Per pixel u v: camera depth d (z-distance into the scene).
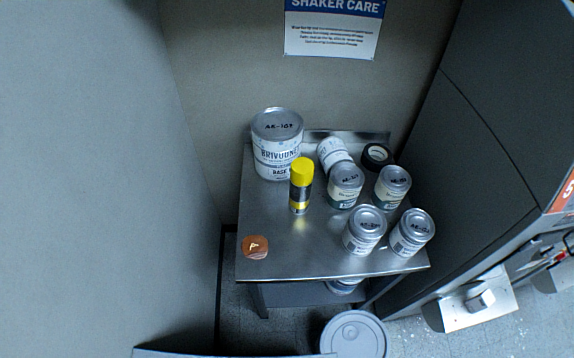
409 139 0.967
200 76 0.779
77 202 0.346
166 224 0.735
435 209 0.802
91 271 0.368
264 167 0.854
